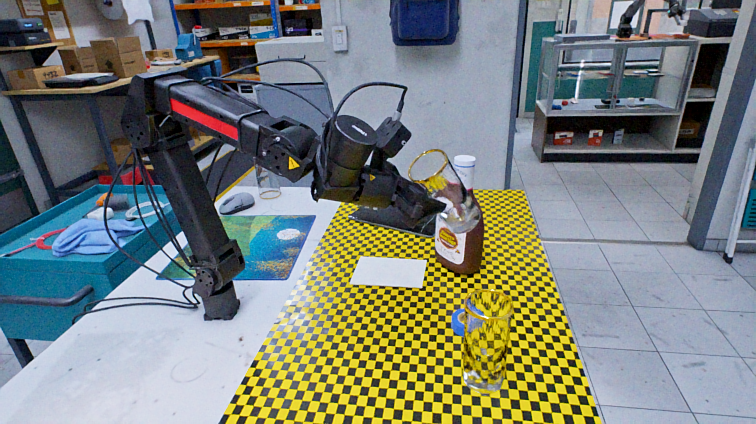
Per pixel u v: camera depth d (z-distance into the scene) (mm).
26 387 711
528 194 3266
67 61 3366
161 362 747
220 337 797
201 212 753
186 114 653
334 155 575
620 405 1590
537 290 876
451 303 852
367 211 1218
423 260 987
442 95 2333
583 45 3393
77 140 3669
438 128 2412
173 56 4886
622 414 1556
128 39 3312
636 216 2878
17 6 3138
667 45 3330
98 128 3070
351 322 816
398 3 1991
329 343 768
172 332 815
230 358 748
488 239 1066
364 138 571
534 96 5099
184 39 4232
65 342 804
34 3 3253
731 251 2327
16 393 701
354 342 768
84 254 1122
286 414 640
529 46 4880
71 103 3602
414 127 2430
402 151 2500
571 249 2552
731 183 2308
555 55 3452
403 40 2081
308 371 713
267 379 701
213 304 818
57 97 3018
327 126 597
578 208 3022
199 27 4268
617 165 3709
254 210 1280
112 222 1248
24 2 3178
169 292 930
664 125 3768
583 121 4142
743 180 2240
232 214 1263
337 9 2215
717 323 1946
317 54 2469
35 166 3306
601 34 3542
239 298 900
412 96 2358
